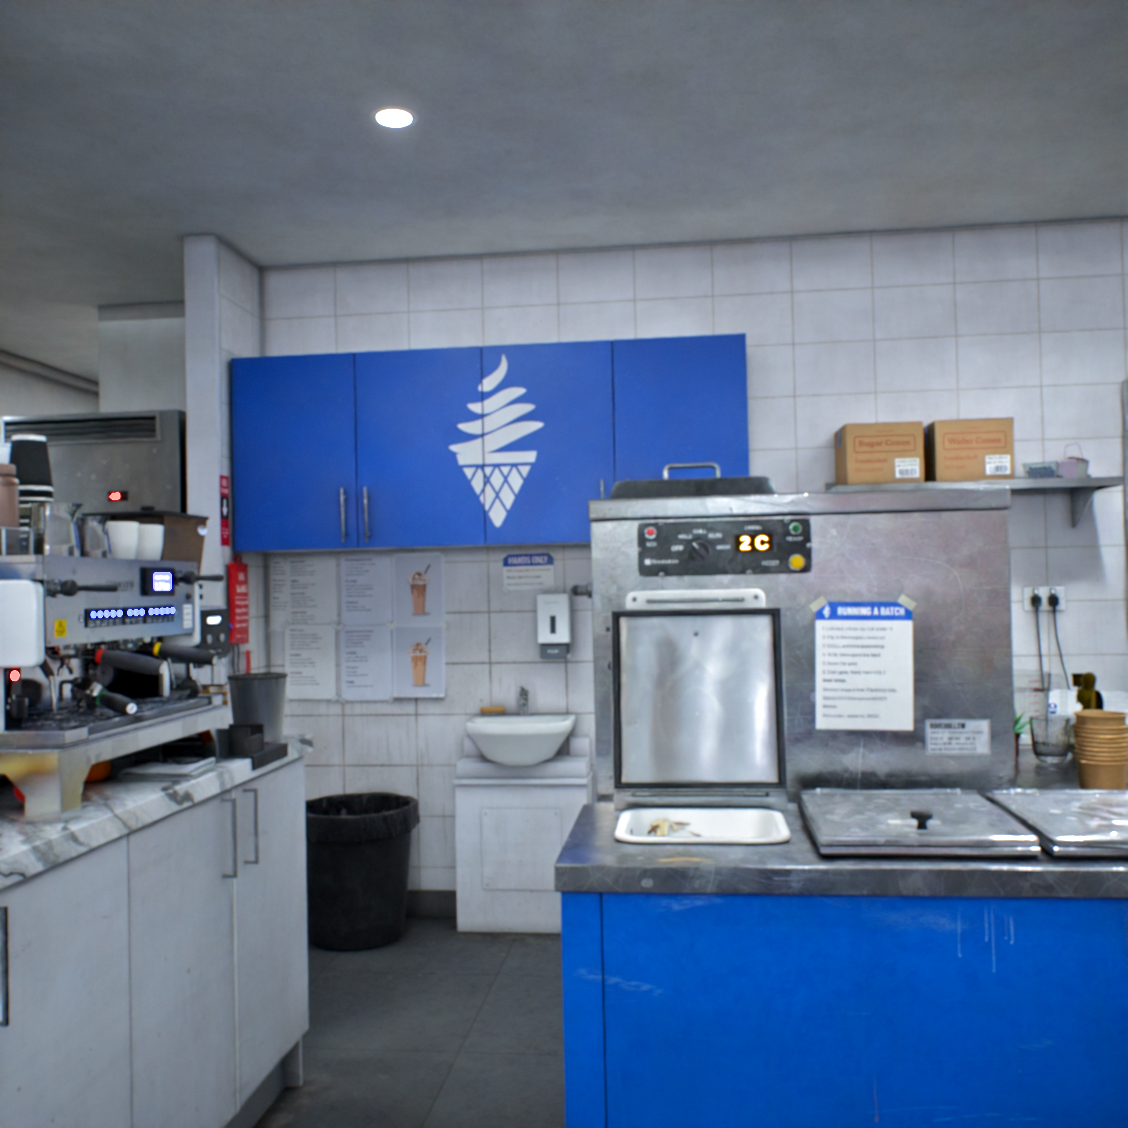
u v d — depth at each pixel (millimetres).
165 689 2429
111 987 1889
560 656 4126
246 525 4037
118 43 2588
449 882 4271
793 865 1508
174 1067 2107
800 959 1510
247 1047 2448
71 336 5484
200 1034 2220
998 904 1480
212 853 2295
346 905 3856
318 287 4372
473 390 3944
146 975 2009
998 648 1933
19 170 3343
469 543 3937
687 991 1527
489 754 3996
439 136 3159
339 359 4005
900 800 1785
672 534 2001
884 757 1954
